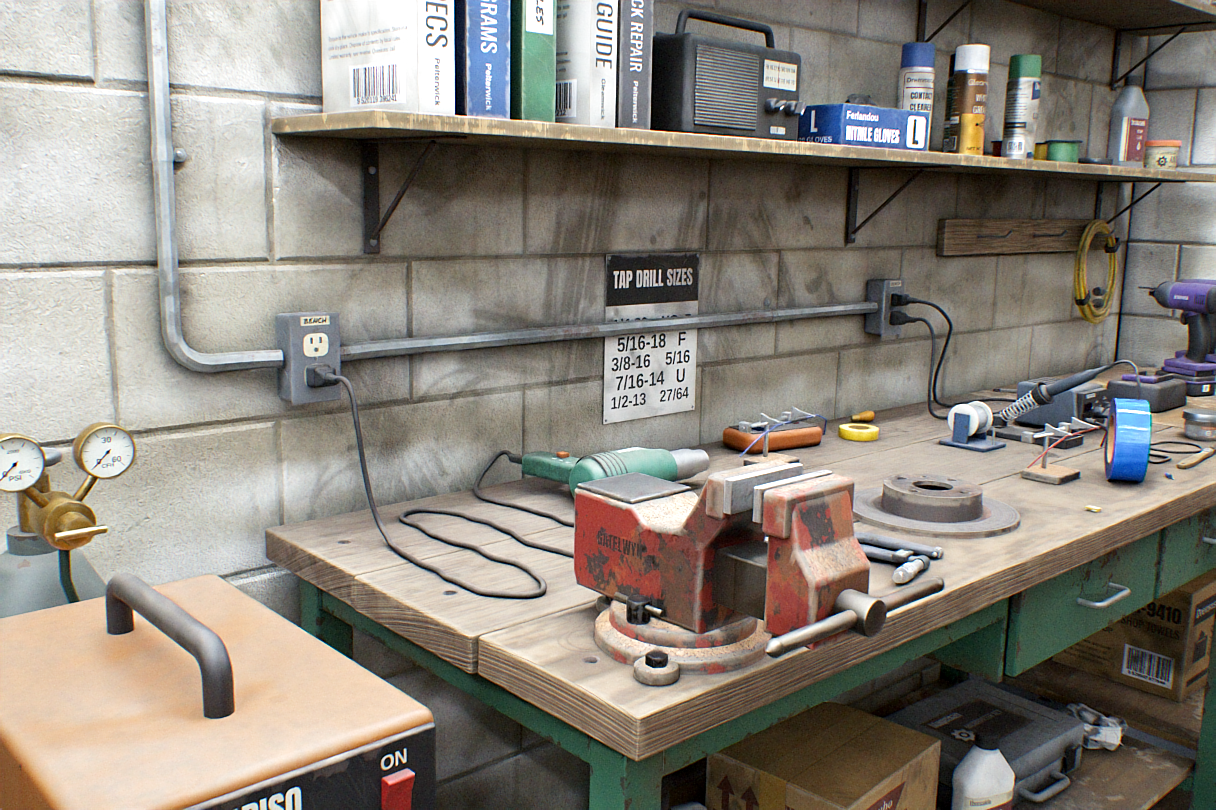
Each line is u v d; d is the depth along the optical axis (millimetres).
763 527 949
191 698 823
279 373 1436
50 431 1270
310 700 824
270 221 1413
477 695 1169
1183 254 2995
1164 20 2699
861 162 1954
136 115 1282
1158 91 3000
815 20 2063
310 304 1464
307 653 907
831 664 1122
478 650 1112
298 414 1479
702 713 994
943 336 2532
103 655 895
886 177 2288
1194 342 2604
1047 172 2309
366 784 775
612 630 1077
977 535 1460
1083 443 2062
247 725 783
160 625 843
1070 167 2288
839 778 1714
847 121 1889
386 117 1218
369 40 1318
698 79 1630
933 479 1601
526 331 1687
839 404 2294
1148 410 1729
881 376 2382
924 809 1836
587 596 1220
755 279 2059
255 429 1438
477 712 1759
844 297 2251
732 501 974
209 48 1327
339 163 1461
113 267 1293
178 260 1340
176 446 1372
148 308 1323
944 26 2247
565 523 1477
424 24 1251
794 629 945
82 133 1247
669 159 1864
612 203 1793
